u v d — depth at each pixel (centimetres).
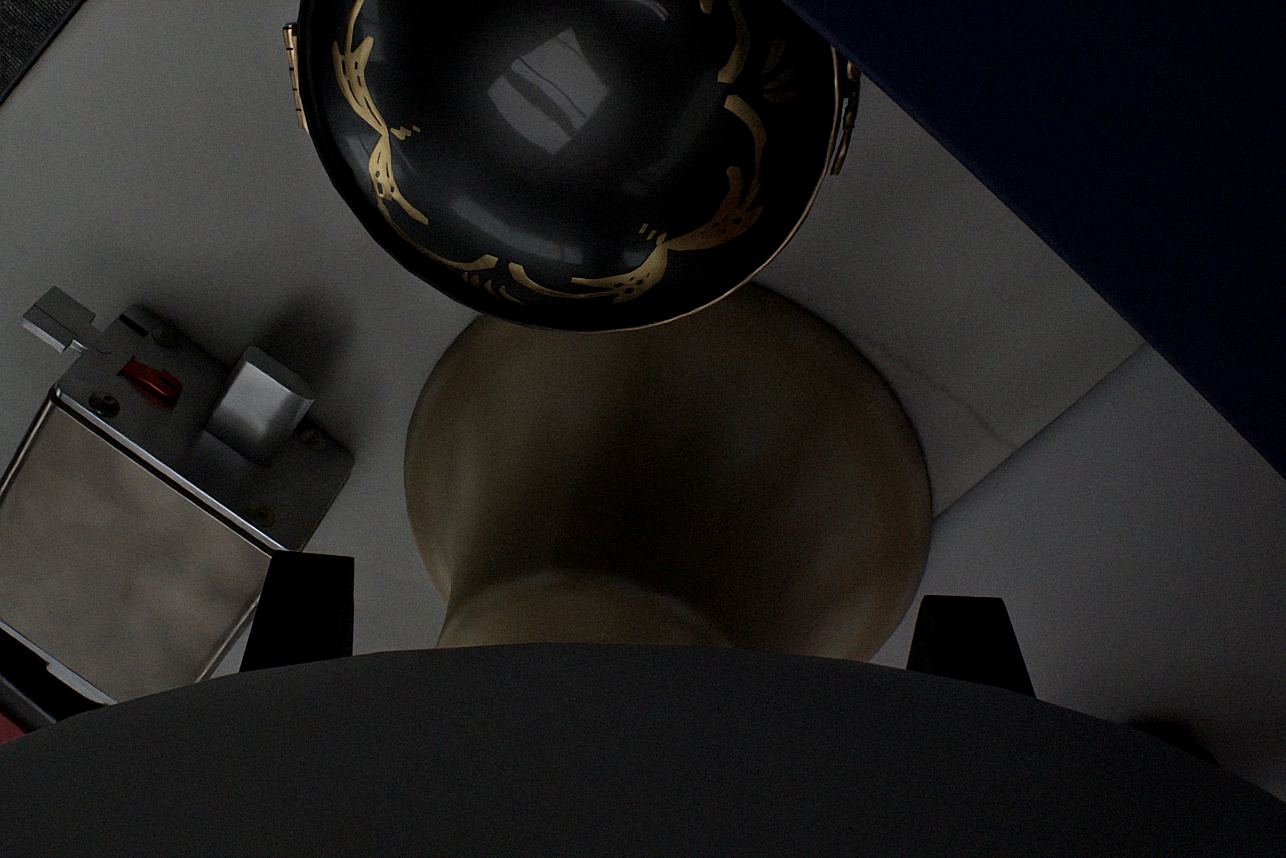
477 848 5.0
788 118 20.3
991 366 25.9
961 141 12.4
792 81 20.1
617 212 20.7
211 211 28.7
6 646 33.4
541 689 5.9
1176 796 5.6
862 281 26.0
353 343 28.9
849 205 25.6
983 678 8.5
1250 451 25.1
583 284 21.6
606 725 5.6
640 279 21.4
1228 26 11.5
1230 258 12.2
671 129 20.1
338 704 5.9
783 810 5.2
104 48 28.1
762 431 25.4
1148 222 12.3
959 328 25.8
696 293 21.8
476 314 28.1
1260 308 12.2
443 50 20.4
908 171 25.1
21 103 28.9
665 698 5.8
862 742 5.6
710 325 26.0
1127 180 12.2
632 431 25.3
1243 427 12.6
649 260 21.1
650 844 5.0
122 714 6.4
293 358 29.4
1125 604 26.8
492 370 27.2
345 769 5.5
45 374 31.0
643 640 22.8
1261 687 26.6
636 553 23.4
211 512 27.3
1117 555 26.5
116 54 28.0
